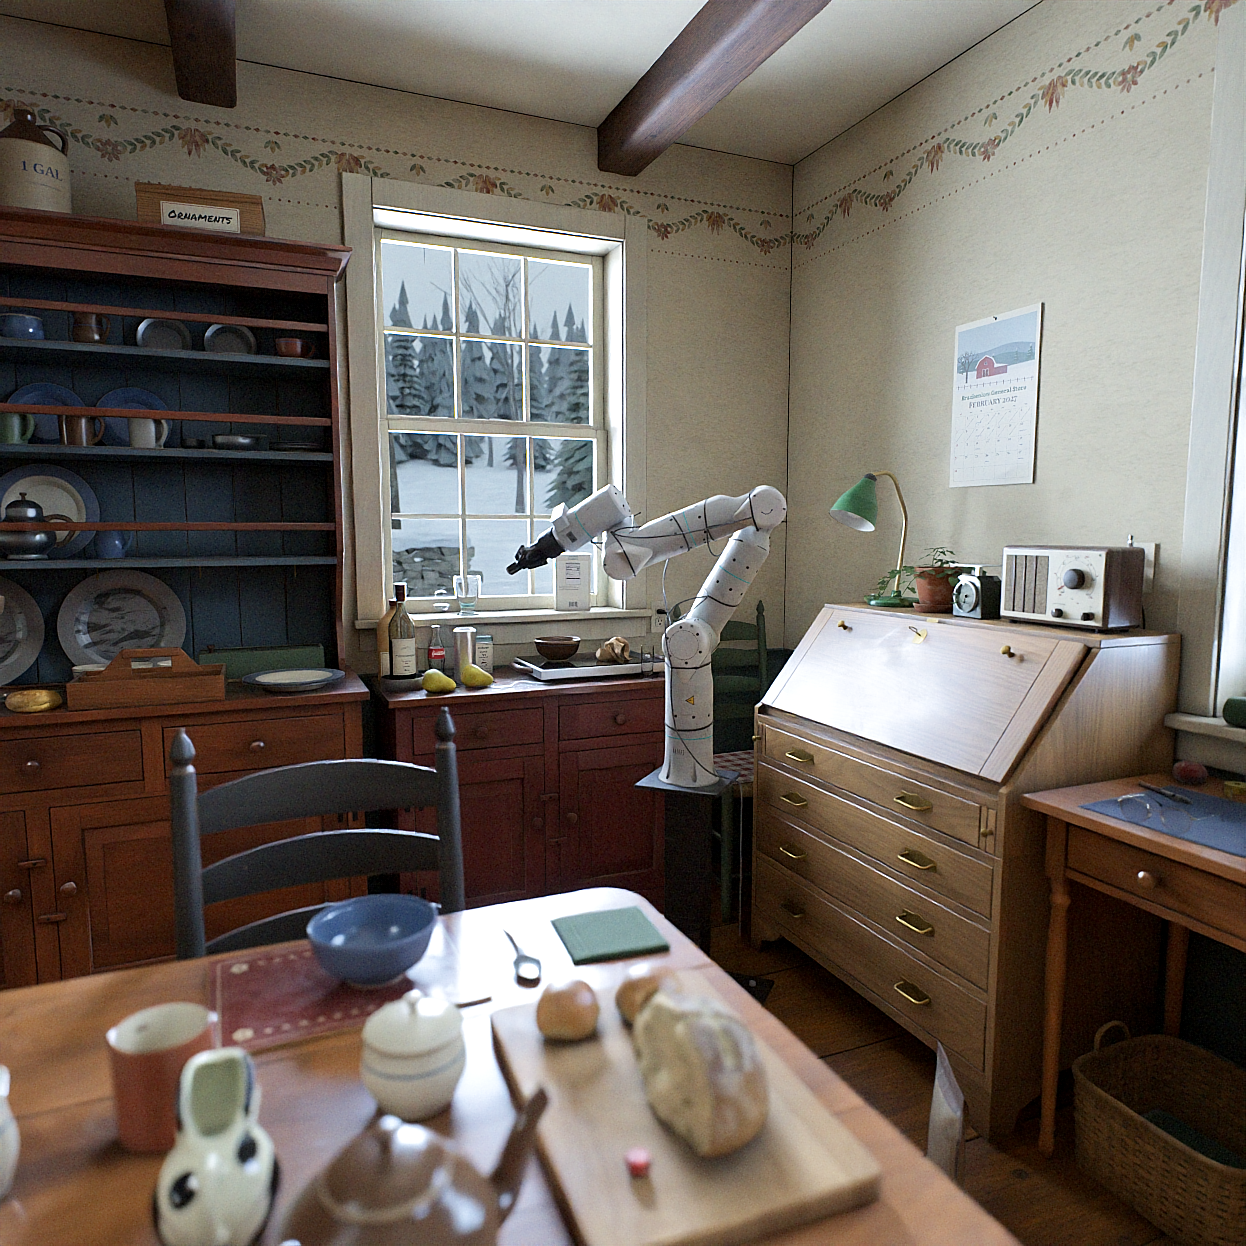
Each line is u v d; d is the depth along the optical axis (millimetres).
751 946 2734
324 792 1299
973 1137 1882
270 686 2277
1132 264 2045
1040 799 1735
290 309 2622
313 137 2614
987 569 2486
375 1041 802
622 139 2764
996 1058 1846
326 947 995
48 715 2064
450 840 1329
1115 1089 1886
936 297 2621
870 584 2956
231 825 1239
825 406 3141
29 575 2431
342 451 2736
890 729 2139
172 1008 830
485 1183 597
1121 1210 1678
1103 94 2094
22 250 2142
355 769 1312
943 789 1939
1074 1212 1673
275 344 2616
